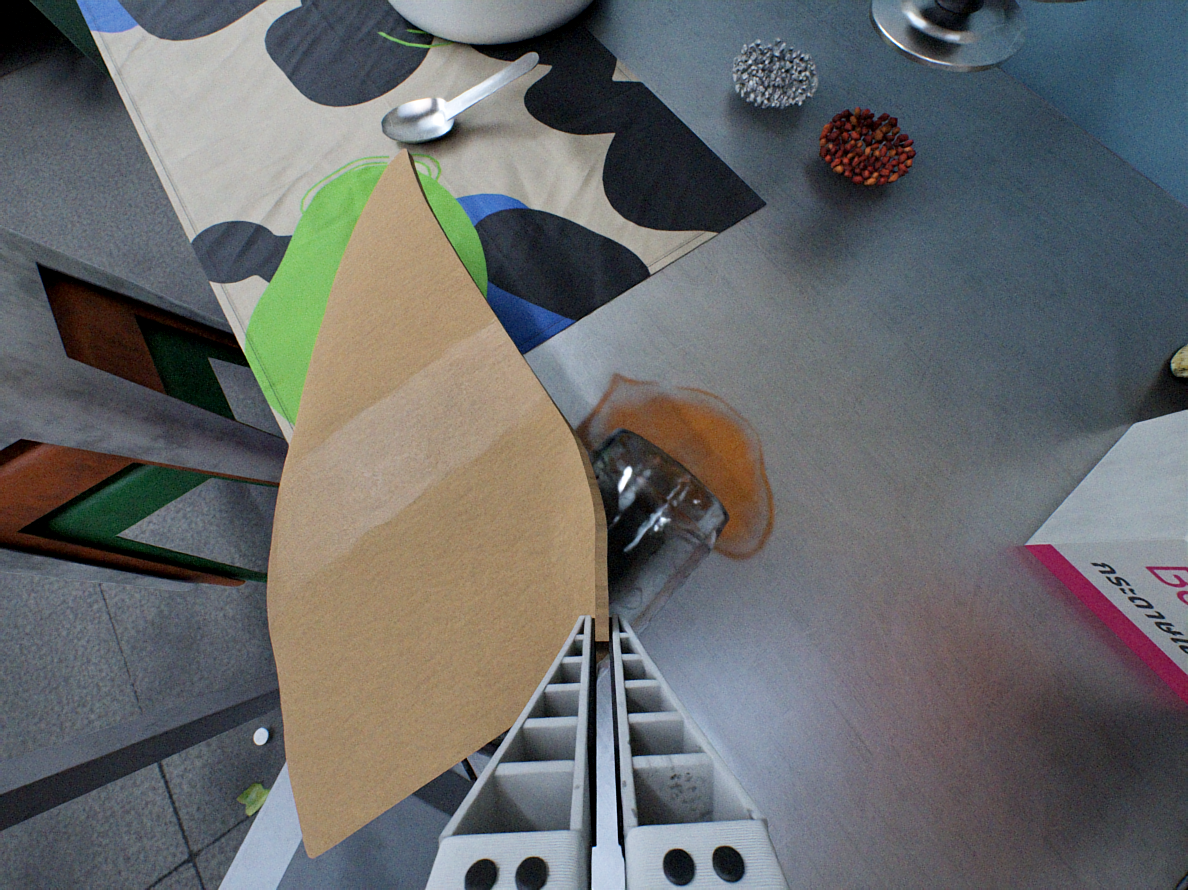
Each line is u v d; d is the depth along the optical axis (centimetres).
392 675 16.3
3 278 42.0
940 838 19.5
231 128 32.6
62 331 47.8
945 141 31.4
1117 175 30.4
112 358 49.2
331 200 30.4
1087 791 19.9
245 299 28.2
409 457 17.8
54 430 41.8
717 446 24.9
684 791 7.7
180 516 98.1
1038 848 19.3
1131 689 21.1
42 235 121.8
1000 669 21.5
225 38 35.6
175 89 33.9
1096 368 26.1
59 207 124.6
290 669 18.1
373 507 17.7
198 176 31.3
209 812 81.6
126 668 89.0
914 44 21.3
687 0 36.2
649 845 6.1
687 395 25.9
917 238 29.0
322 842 17.6
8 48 145.6
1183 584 17.5
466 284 18.7
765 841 6.1
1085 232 29.0
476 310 18.4
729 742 20.8
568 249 28.9
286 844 67.9
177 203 30.6
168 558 67.8
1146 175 32.4
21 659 89.7
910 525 23.6
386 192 21.9
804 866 19.3
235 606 92.4
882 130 29.6
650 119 32.2
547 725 8.7
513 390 17.5
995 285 27.9
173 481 57.4
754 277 28.2
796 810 19.9
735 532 23.5
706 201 30.0
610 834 19.8
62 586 93.9
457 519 17.0
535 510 16.6
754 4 36.0
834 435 25.1
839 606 22.5
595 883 19.2
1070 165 30.7
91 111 135.8
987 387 25.8
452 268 18.9
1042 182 30.3
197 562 72.6
